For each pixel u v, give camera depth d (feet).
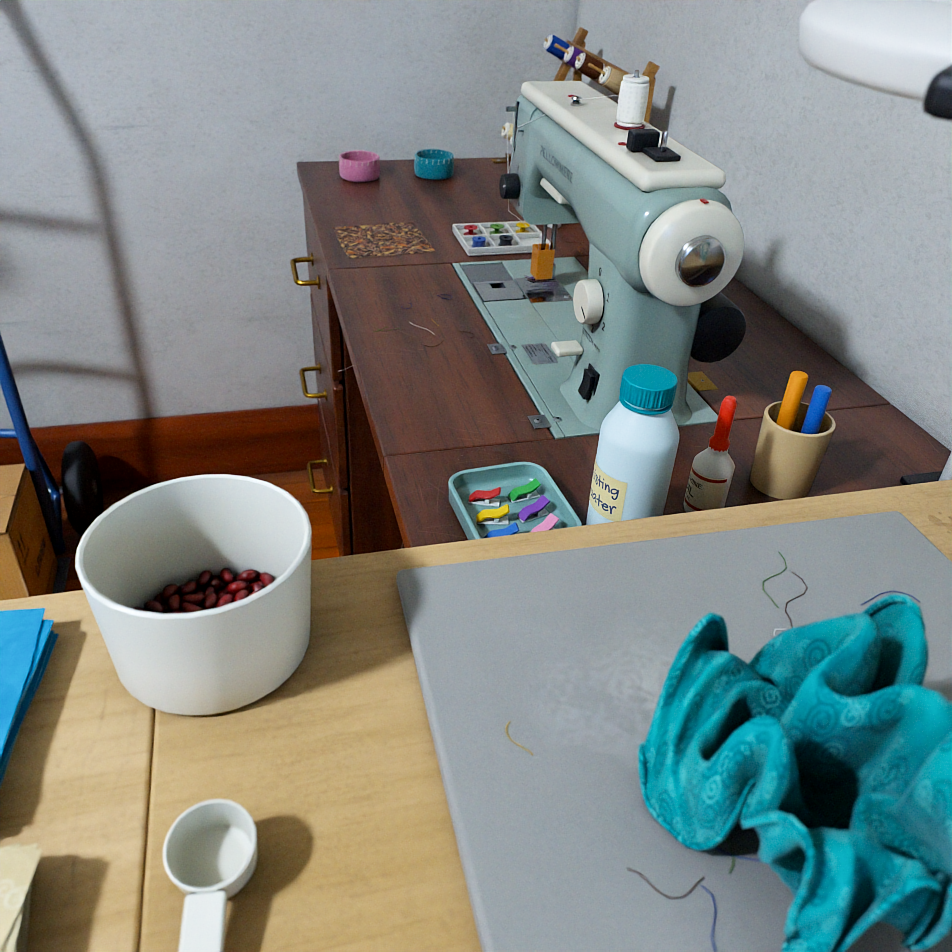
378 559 1.747
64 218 5.415
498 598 1.613
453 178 4.955
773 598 1.648
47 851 1.219
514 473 2.518
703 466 2.355
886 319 3.083
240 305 6.006
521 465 2.508
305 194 4.630
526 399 2.949
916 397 2.983
